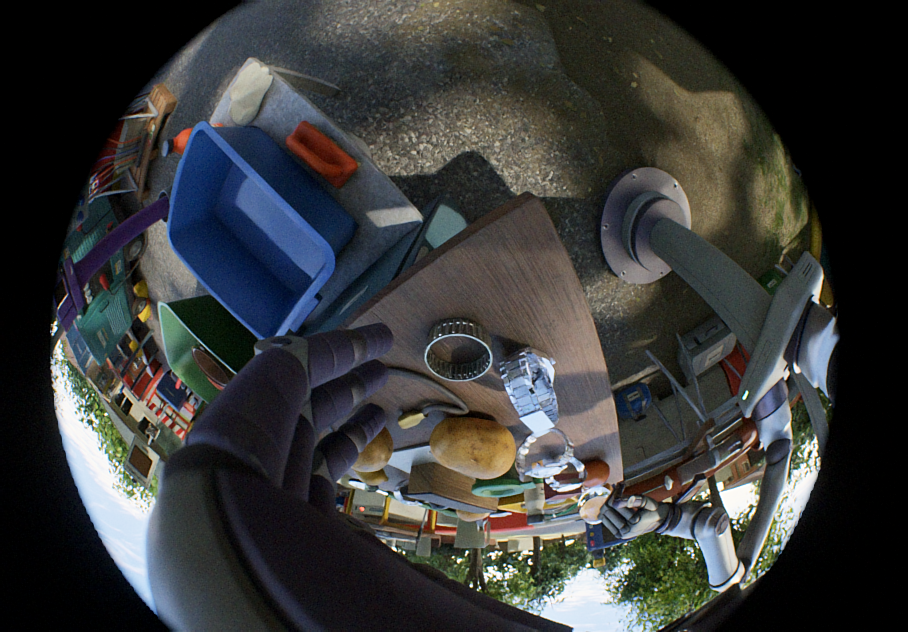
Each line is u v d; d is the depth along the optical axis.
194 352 0.683
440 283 0.168
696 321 0.979
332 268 0.326
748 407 0.243
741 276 0.264
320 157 0.305
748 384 0.236
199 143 0.157
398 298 0.179
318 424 0.076
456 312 0.185
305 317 0.400
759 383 0.188
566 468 0.427
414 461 0.395
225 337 0.691
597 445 0.347
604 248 0.788
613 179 0.626
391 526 1.625
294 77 0.267
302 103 0.247
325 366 0.069
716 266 0.346
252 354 0.794
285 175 0.287
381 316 0.192
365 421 0.104
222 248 0.387
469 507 0.425
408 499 0.459
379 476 0.421
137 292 0.909
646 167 0.520
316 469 0.070
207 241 0.352
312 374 0.064
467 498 0.409
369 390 0.105
